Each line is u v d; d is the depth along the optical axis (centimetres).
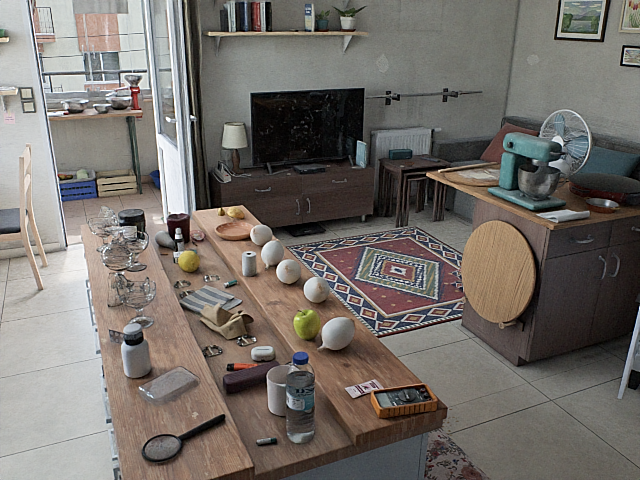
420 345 311.0
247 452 116.5
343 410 129.2
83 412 255.6
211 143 447.8
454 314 342.3
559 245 265.2
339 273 394.7
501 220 288.0
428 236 462.7
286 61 450.3
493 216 293.2
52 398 264.5
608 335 305.1
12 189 400.6
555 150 268.4
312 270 398.9
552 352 290.1
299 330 153.5
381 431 124.4
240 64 436.4
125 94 537.9
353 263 410.9
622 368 292.4
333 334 148.2
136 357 137.5
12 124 387.1
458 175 329.9
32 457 229.3
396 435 128.5
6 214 370.3
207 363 152.0
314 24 449.5
